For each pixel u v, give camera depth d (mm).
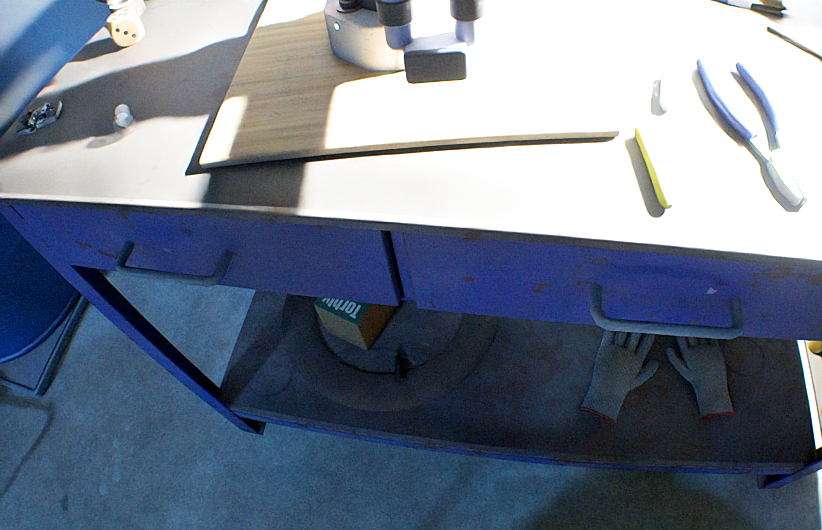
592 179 358
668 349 963
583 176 360
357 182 375
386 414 960
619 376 934
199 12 595
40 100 523
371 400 970
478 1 279
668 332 362
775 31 468
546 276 392
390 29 296
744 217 326
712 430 870
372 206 359
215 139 408
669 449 861
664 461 850
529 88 411
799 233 314
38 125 478
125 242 466
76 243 490
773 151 347
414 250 393
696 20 489
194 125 441
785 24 486
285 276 462
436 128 389
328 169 386
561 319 442
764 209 329
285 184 381
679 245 318
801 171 334
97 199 396
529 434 912
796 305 365
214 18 576
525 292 416
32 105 519
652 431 886
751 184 344
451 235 351
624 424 902
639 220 333
